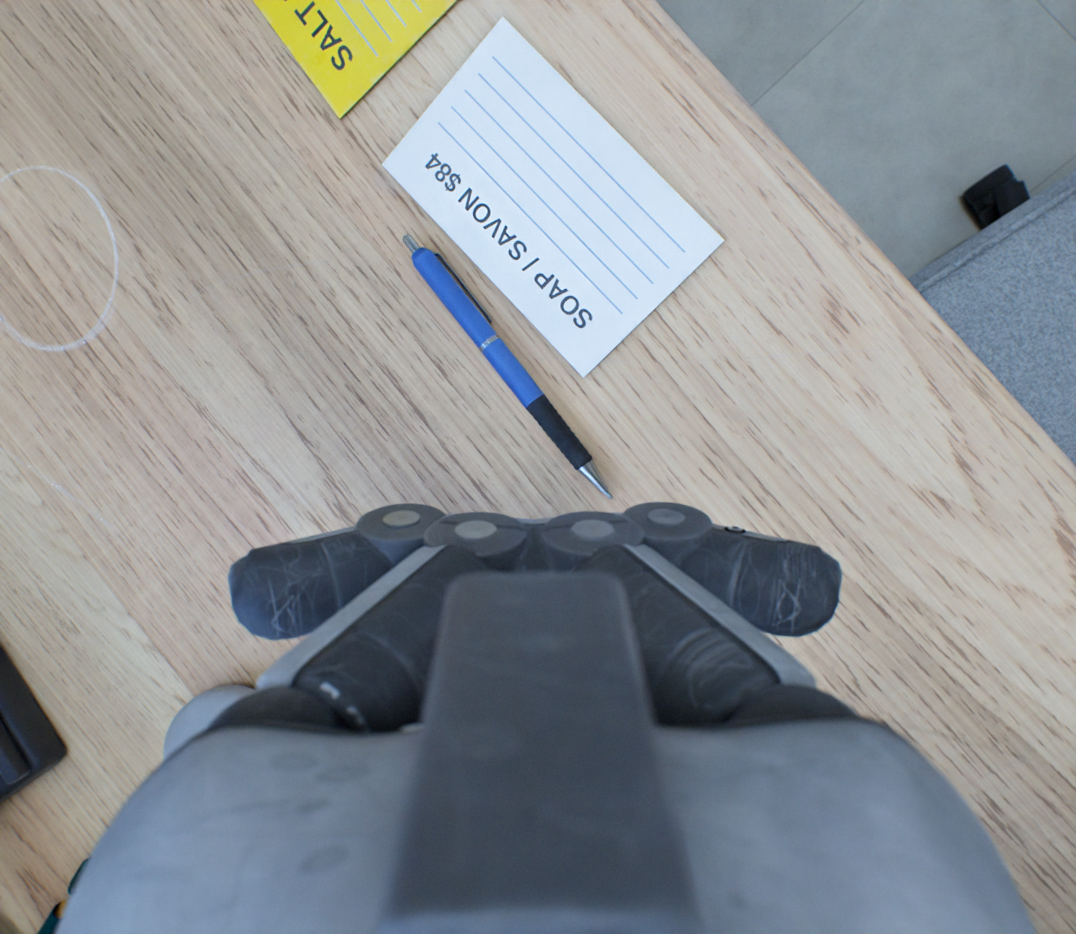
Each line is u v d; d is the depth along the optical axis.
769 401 0.289
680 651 0.094
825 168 0.926
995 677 0.281
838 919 0.055
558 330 0.305
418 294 0.322
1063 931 0.286
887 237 0.918
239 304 0.346
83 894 0.066
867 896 0.057
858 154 0.914
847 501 0.286
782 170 0.276
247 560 0.121
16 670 0.414
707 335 0.292
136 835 0.065
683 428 0.299
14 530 0.402
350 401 0.337
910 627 0.286
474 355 0.319
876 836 0.061
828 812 0.062
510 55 0.295
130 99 0.347
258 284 0.342
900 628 0.287
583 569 0.116
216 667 0.378
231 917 0.057
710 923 0.051
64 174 0.362
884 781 0.064
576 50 0.290
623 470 0.308
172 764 0.070
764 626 0.120
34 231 0.372
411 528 0.128
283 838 0.061
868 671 0.293
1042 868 0.285
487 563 0.117
